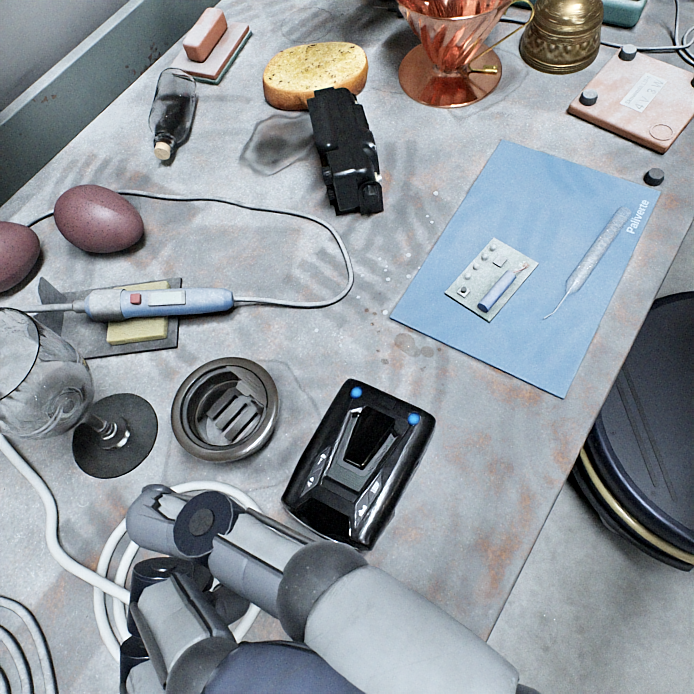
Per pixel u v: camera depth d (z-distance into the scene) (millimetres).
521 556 362
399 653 92
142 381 447
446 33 482
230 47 601
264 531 129
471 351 426
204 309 446
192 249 501
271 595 116
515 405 407
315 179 523
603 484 1028
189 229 512
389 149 530
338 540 353
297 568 114
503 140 516
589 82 526
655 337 1056
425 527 376
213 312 469
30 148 546
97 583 368
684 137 500
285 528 132
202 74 589
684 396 1001
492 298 429
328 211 504
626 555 1134
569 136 514
